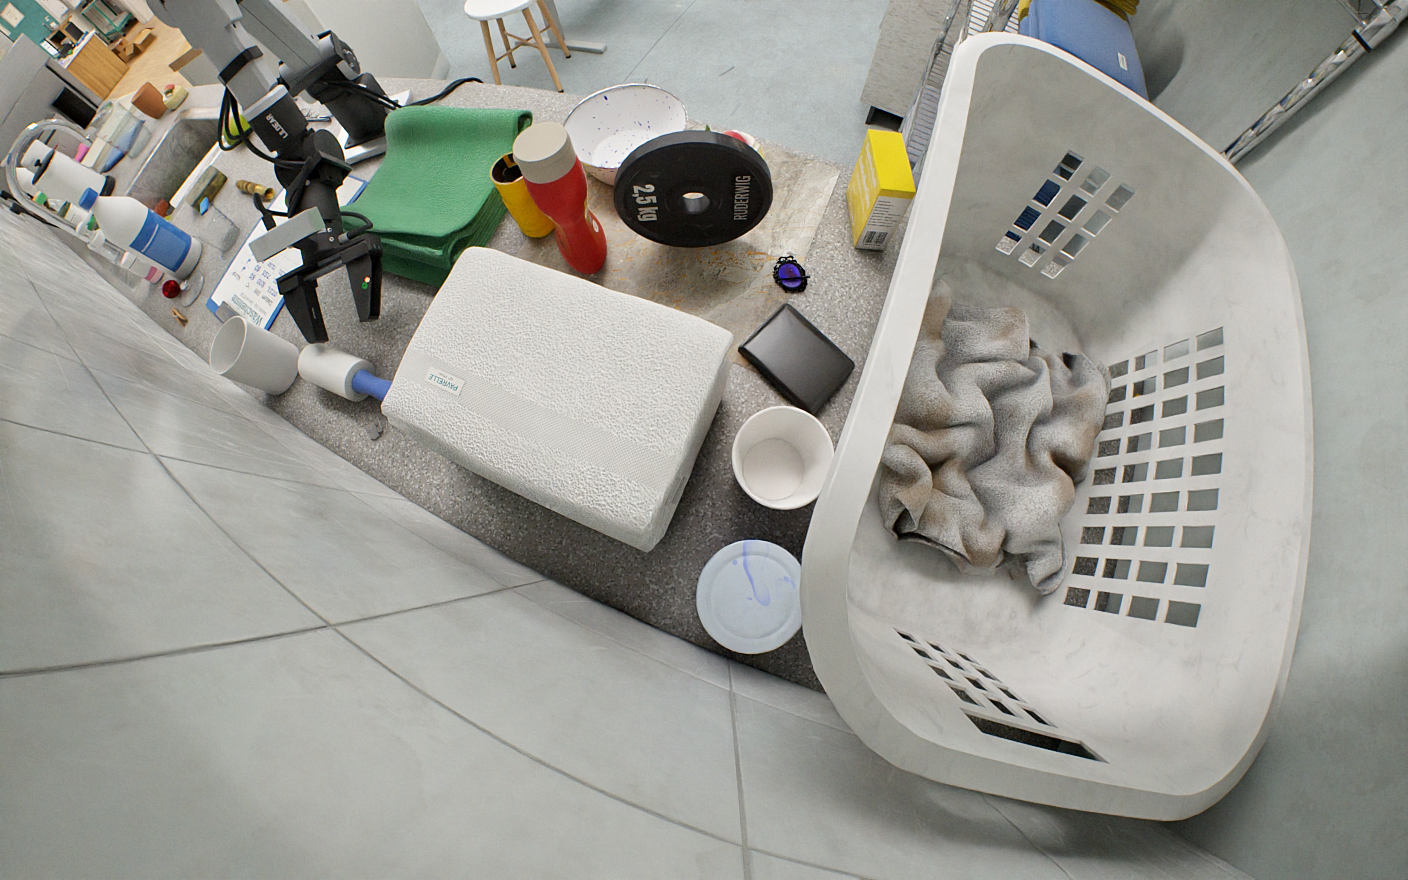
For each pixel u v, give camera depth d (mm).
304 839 66
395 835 84
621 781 162
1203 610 251
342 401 497
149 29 2406
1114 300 434
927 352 431
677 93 1688
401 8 1304
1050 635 394
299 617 152
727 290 513
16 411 95
